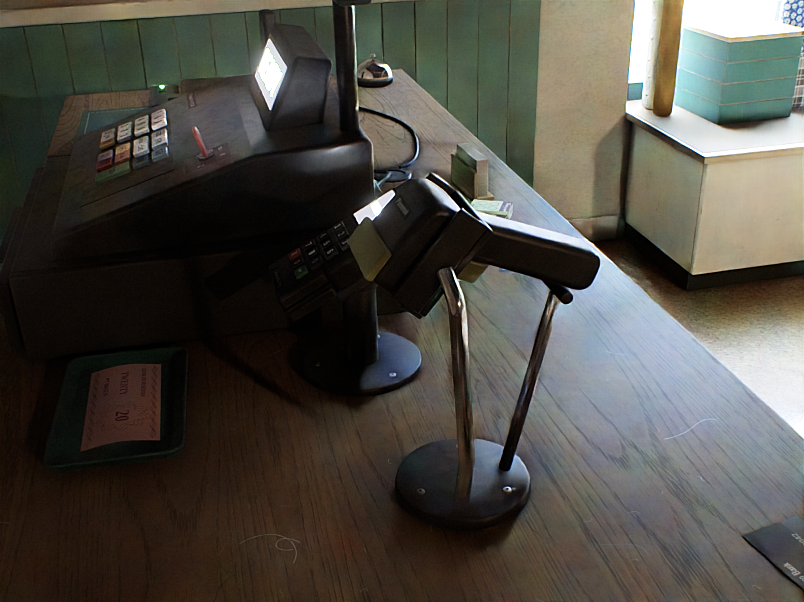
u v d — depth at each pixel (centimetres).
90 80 289.5
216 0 287.4
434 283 62.6
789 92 321.4
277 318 100.2
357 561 68.8
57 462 79.8
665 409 85.6
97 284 93.7
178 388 89.9
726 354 279.9
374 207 88.8
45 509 75.0
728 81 312.5
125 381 90.6
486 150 155.9
